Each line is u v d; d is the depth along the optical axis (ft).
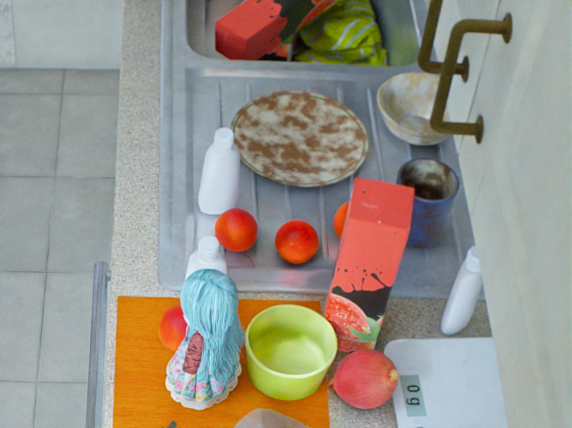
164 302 5.148
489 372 4.883
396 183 5.159
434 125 2.893
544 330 2.505
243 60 5.994
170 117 5.756
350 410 4.853
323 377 4.823
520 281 2.612
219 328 4.355
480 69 2.909
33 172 9.685
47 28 10.024
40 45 10.177
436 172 5.233
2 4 9.810
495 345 2.787
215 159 5.156
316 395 4.888
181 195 5.477
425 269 5.270
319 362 4.940
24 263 9.160
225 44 6.463
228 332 4.496
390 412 4.848
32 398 8.488
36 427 8.357
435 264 5.286
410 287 5.181
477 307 5.144
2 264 9.156
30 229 9.348
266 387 4.832
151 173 5.569
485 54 2.868
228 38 6.409
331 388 4.889
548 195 2.410
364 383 4.674
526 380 2.545
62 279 9.073
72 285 9.041
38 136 9.913
